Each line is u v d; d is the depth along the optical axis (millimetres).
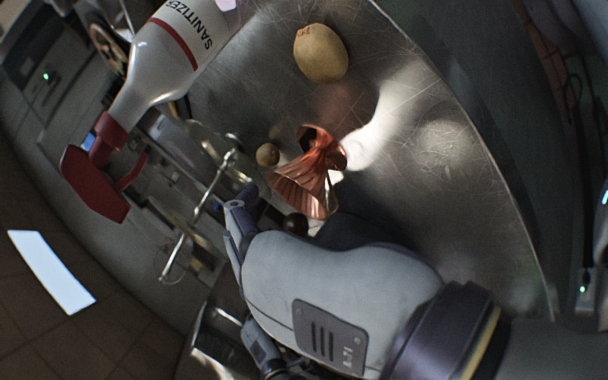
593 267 318
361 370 92
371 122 266
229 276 3200
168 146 2294
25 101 2157
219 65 349
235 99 417
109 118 173
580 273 340
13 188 1621
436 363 57
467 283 73
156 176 2995
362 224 504
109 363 1392
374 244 100
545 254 241
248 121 463
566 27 342
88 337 1408
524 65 331
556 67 492
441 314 68
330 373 2360
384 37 169
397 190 344
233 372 1791
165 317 2843
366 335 84
